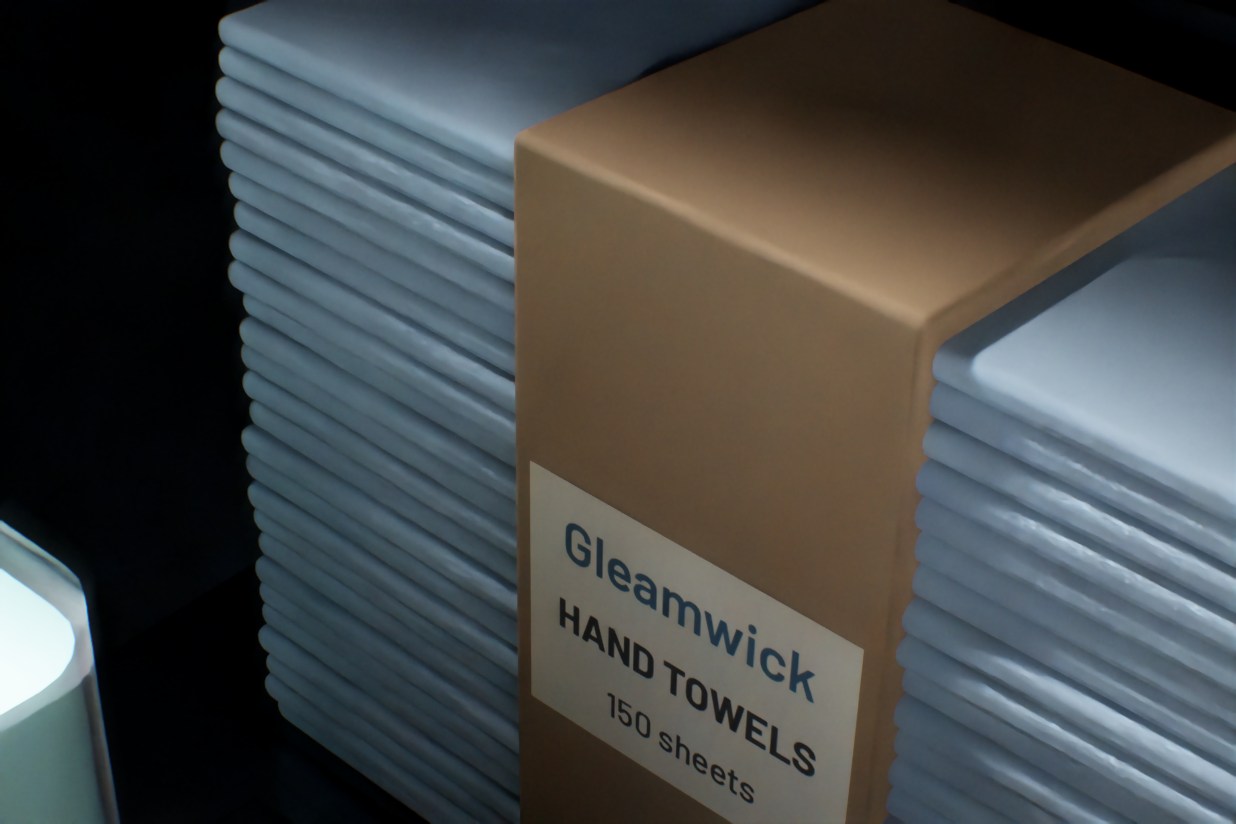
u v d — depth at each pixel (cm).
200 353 227.8
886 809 36.2
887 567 33.6
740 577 36.0
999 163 35.1
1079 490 30.9
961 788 34.8
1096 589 31.2
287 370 43.6
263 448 44.9
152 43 289.4
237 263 43.1
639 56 39.1
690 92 36.9
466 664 43.0
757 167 34.8
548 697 40.9
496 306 38.0
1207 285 33.1
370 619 44.8
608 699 39.7
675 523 36.6
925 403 31.9
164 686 50.1
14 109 273.6
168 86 278.7
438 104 37.5
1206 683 30.5
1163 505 29.7
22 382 223.0
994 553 32.2
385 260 39.8
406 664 44.3
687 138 35.5
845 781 36.1
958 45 38.7
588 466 37.6
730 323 33.9
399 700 45.4
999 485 31.6
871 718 35.1
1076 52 38.6
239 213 42.5
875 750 35.4
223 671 50.5
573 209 35.3
